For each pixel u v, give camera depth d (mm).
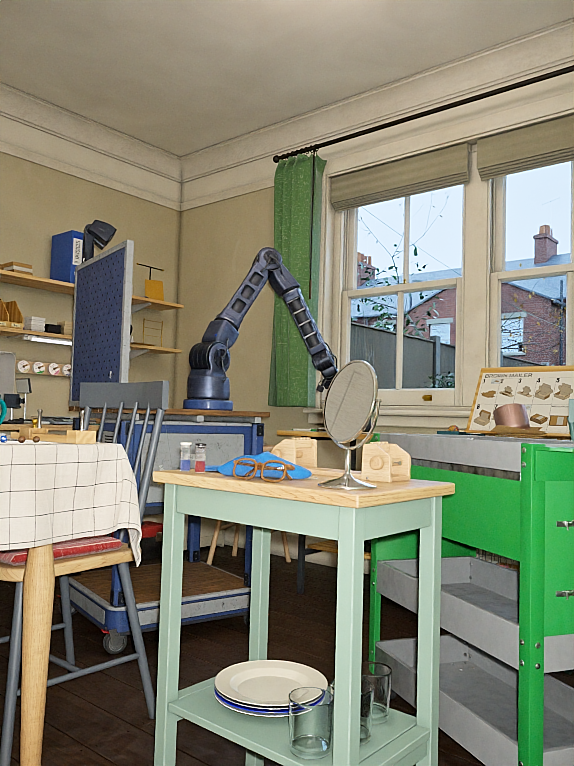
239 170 4368
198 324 4538
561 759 1344
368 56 3247
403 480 1301
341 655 1061
